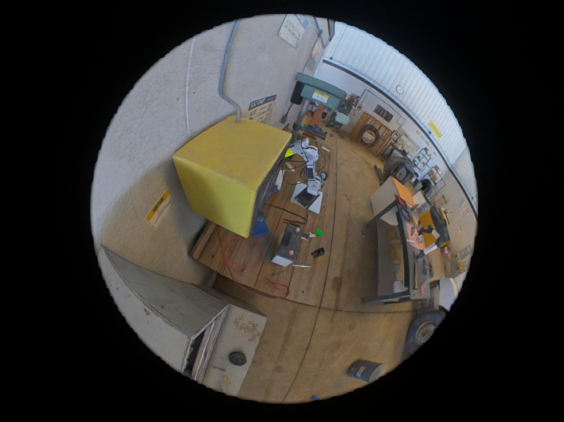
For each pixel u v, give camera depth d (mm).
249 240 777
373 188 3322
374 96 3611
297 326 1241
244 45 233
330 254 1892
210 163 272
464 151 2181
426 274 1064
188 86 204
